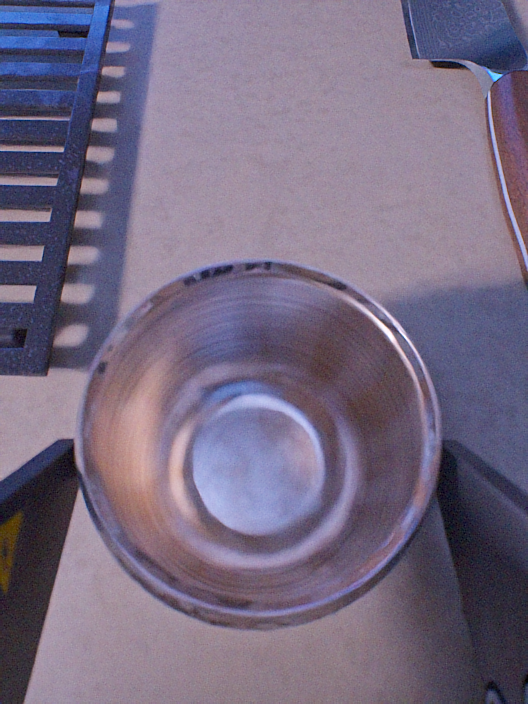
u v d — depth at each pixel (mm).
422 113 223
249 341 146
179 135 211
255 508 146
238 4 246
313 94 224
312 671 137
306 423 156
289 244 192
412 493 92
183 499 144
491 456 163
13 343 162
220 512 145
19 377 166
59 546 94
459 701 136
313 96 224
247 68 229
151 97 218
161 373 137
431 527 154
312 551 136
